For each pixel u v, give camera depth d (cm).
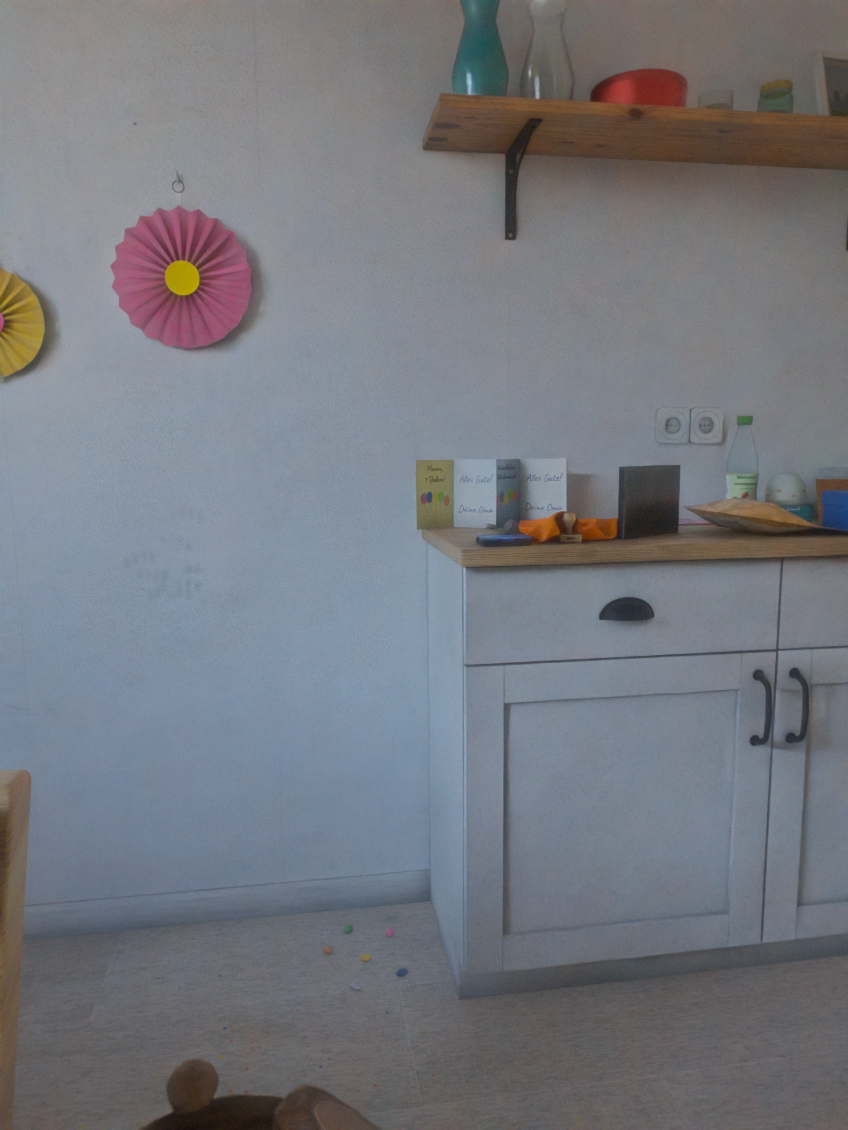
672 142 166.1
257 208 165.6
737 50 176.3
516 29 168.6
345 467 175.7
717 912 157.3
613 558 140.3
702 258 181.6
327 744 183.7
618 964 161.4
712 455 188.5
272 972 165.9
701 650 148.1
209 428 170.2
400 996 158.2
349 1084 136.3
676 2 172.9
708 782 153.0
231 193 164.5
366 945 174.7
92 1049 144.9
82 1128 128.0
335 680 182.0
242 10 160.1
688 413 185.0
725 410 187.4
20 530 167.2
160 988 161.3
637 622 145.3
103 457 167.7
